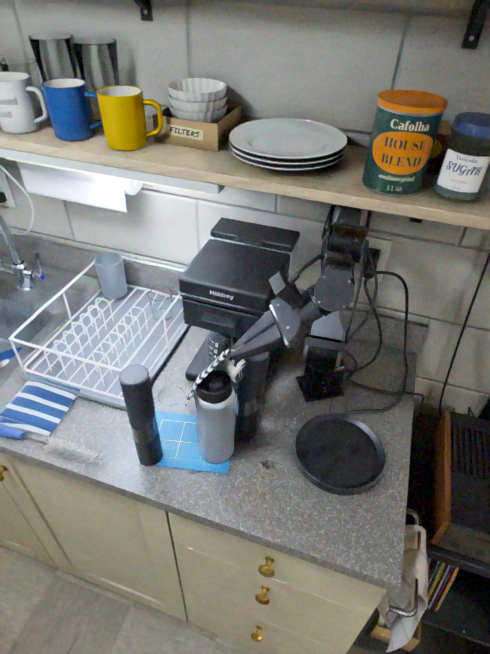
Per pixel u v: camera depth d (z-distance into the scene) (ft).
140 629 4.792
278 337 2.357
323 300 2.133
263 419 3.240
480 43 2.423
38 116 2.967
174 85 2.873
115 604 4.963
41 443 3.039
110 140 2.725
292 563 2.858
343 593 2.894
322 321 3.175
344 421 3.192
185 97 2.696
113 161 2.717
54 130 2.846
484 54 2.447
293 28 2.659
